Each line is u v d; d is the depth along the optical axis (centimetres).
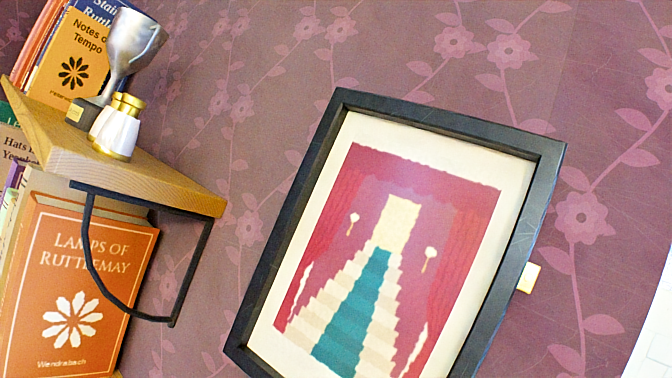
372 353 26.4
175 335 39.3
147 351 41.4
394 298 26.8
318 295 30.1
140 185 29.9
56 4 53.6
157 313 42.0
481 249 24.6
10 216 30.8
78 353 36.7
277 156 38.0
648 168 20.6
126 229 38.7
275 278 32.8
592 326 20.3
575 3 25.9
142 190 30.2
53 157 22.5
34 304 30.7
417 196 28.0
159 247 44.8
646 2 22.6
